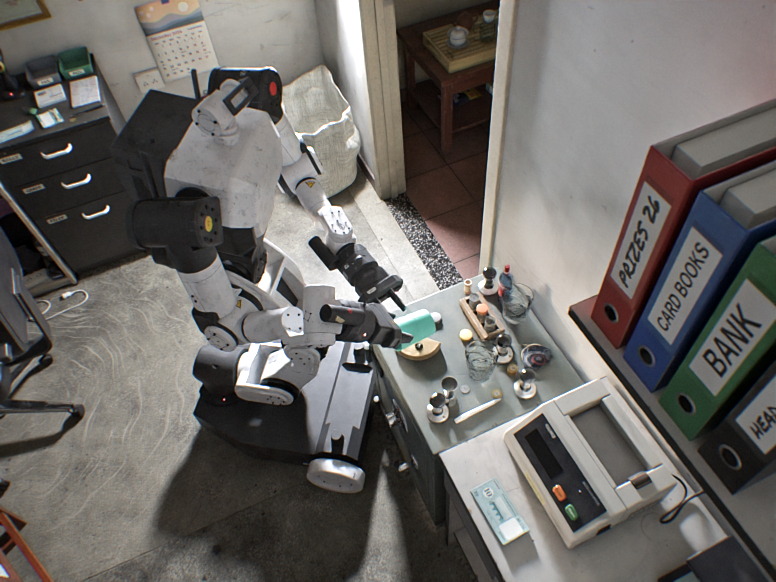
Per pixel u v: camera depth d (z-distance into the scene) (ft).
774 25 2.545
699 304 2.132
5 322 5.832
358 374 7.315
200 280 4.071
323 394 7.264
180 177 4.019
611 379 4.995
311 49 9.907
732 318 2.005
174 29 8.763
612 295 2.642
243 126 4.293
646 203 2.196
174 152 4.069
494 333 5.628
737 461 2.258
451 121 9.975
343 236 4.961
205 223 3.827
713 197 1.984
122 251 9.234
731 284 1.955
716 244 1.948
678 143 2.116
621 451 4.265
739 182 1.984
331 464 6.639
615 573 4.093
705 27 2.868
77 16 8.144
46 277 9.022
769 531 2.287
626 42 3.391
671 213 2.092
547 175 4.735
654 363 2.534
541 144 4.646
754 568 3.645
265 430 7.031
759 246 1.789
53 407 7.593
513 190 5.381
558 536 4.254
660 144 2.075
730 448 2.269
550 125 4.430
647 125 3.482
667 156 2.147
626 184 3.861
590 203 4.322
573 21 3.751
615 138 3.793
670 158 2.164
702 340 2.189
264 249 5.326
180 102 4.349
